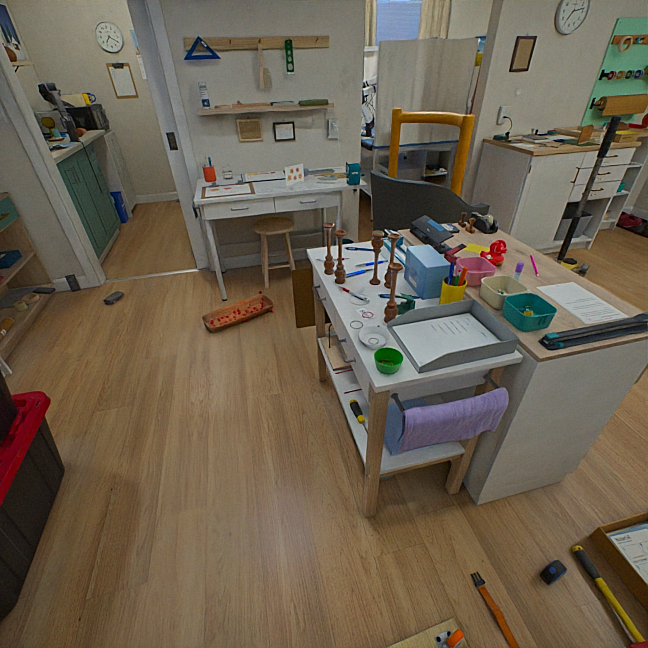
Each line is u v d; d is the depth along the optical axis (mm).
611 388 1101
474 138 2932
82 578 1210
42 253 2623
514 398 1042
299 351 2139
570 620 1087
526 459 1243
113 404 1837
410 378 900
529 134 2930
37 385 1963
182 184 2626
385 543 1274
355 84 2492
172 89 2250
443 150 4775
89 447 1631
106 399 1866
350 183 2320
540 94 2845
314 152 2681
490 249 1311
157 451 1605
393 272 990
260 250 3021
